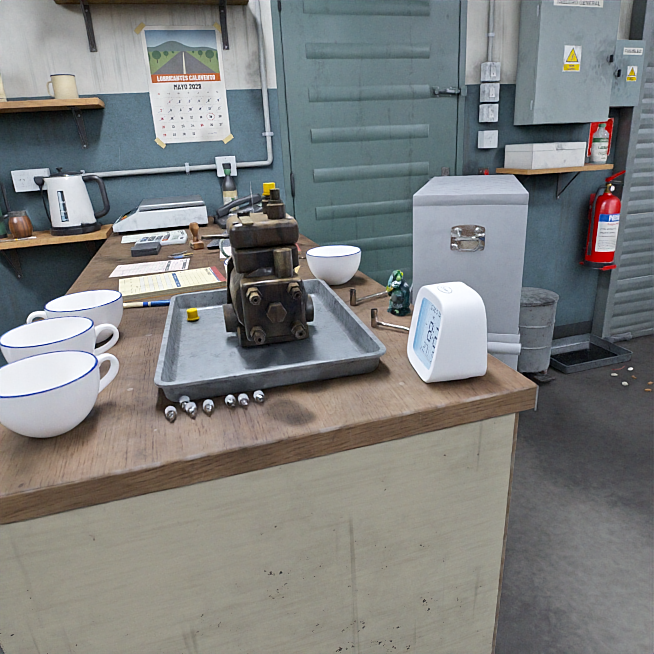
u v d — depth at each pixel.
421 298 0.610
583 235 2.776
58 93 1.744
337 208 2.312
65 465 0.454
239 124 2.076
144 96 1.942
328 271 0.952
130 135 1.971
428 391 0.554
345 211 2.328
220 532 0.506
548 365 2.602
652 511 1.645
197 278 1.048
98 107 1.869
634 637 1.234
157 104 1.963
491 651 0.710
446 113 2.323
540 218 2.657
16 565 0.452
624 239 2.792
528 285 2.773
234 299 0.666
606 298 2.872
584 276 2.871
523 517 1.658
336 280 0.969
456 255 1.197
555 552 1.509
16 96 1.818
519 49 2.313
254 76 2.034
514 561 1.487
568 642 1.235
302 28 2.030
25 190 1.883
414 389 0.560
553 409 2.297
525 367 2.553
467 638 0.683
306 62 2.076
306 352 0.672
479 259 1.185
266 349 0.690
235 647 0.563
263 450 0.478
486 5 2.214
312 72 2.096
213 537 0.506
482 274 1.195
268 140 2.110
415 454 0.548
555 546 1.532
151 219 1.759
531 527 1.613
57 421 0.477
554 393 2.437
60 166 1.933
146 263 1.273
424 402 0.531
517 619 1.305
